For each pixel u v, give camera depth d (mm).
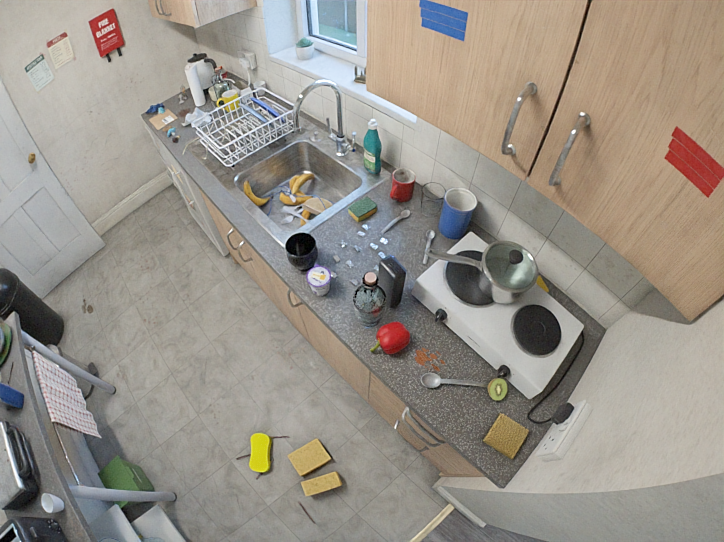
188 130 1514
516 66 441
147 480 1390
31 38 1010
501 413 825
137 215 2435
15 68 1041
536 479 600
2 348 835
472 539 1295
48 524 505
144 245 2268
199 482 1445
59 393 1051
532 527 726
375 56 641
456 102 578
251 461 1481
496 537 1287
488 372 889
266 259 1091
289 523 1361
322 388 1754
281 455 1556
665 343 484
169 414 1636
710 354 306
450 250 1016
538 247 1012
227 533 1304
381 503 1427
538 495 542
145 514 1183
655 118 315
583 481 423
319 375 1793
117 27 1425
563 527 547
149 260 2195
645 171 373
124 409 1623
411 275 1058
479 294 924
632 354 617
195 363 1809
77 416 1086
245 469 1505
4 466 533
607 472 378
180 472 1464
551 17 342
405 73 618
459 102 573
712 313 357
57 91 1401
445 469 1276
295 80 1439
